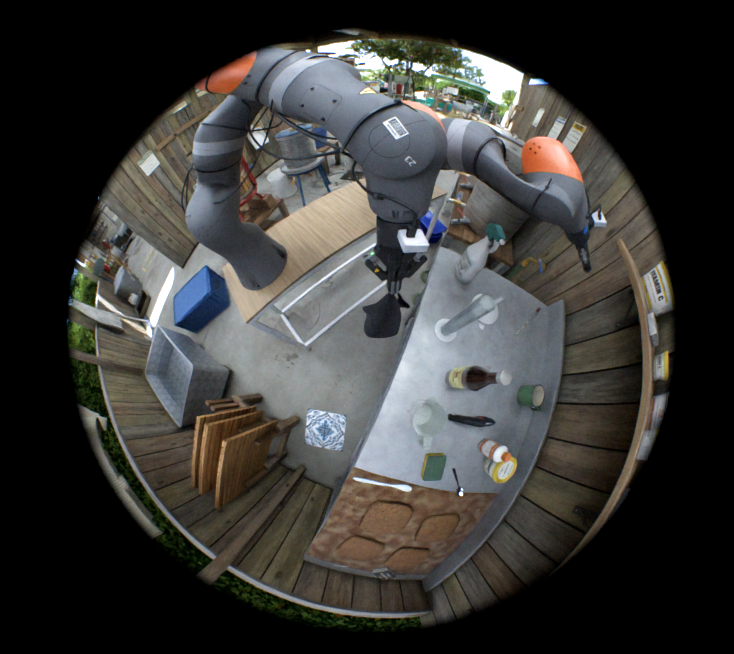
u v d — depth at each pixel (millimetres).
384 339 1456
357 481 479
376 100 87
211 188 261
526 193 180
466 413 534
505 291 640
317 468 1203
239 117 123
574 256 478
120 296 1190
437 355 580
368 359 1419
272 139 1738
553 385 471
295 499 836
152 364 870
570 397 382
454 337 590
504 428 515
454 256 671
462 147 201
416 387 556
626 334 181
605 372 252
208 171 201
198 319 1341
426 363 574
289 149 1087
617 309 230
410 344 588
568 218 152
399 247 291
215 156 171
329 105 95
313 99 90
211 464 512
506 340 592
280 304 1521
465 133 175
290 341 1053
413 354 581
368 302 1526
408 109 93
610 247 237
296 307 1514
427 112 110
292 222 737
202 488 415
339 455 1238
